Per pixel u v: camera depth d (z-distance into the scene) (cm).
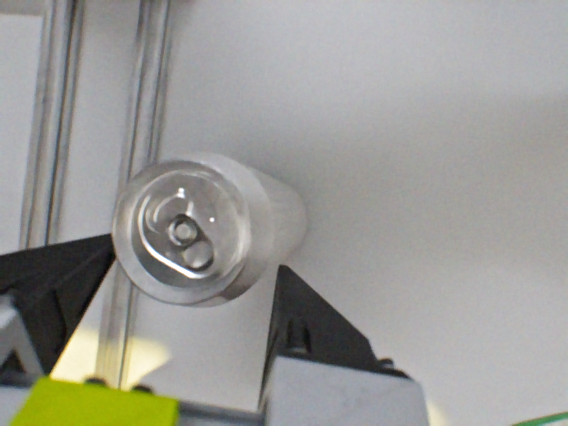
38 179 30.5
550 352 26.9
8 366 9.7
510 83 26.7
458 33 27.2
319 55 28.7
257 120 29.7
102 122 31.7
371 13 28.0
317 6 28.6
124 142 29.3
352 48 28.3
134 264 14.1
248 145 29.8
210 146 30.3
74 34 31.1
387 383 9.9
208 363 31.0
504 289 27.3
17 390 8.8
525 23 26.5
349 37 28.4
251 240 13.1
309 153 29.1
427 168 27.8
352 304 29.0
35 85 32.6
